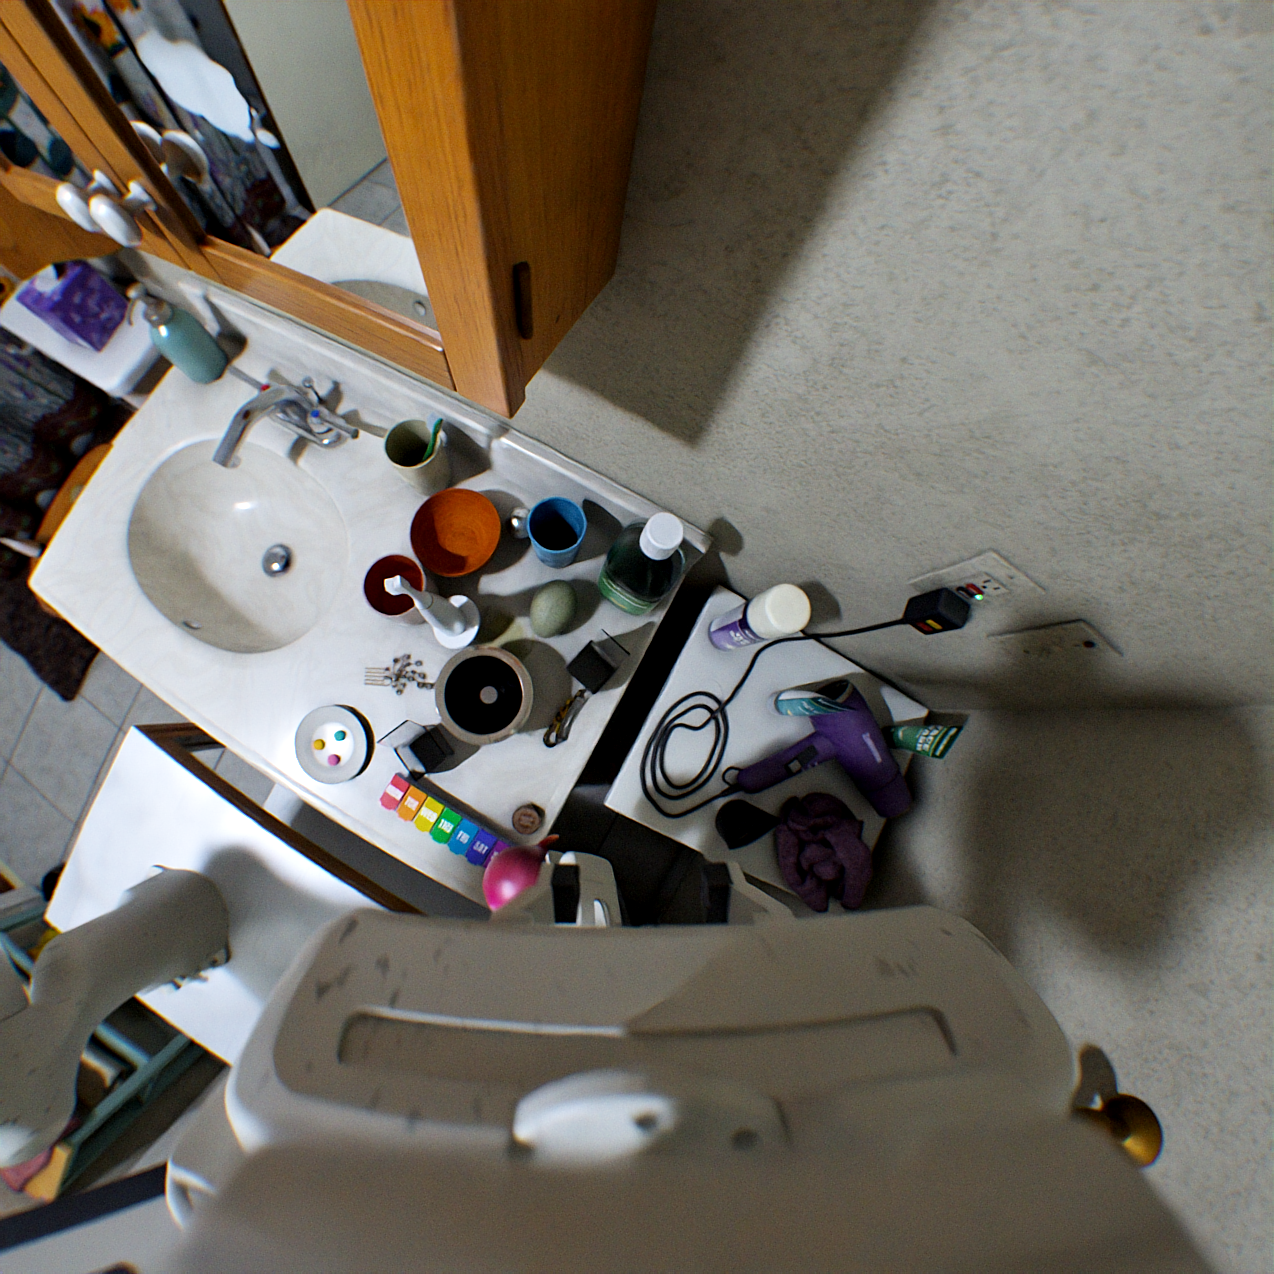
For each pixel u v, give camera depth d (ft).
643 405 1.393
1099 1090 0.841
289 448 2.102
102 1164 1.980
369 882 2.147
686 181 0.707
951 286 0.647
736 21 0.449
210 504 2.347
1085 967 1.077
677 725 2.176
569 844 4.504
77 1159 1.841
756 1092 0.240
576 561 2.189
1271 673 0.834
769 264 0.788
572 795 4.585
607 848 4.542
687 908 3.847
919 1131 0.194
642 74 0.550
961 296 0.652
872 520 1.330
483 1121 0.235
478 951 0.391
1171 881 0.979
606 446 1.723
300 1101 0.230
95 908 1.771
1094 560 0.953
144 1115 2.502
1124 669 1.210
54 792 3.804
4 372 3.054
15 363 3.098
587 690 2.104
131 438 1.994
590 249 0.788
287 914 1.933
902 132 0.488
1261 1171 0.449
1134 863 1.107
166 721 4.138
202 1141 0.215
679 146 0.652
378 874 3.498
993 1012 0.276
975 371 0.756
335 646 1.992
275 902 1.934
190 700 1.860
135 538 1.991
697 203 0.738
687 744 2.186
